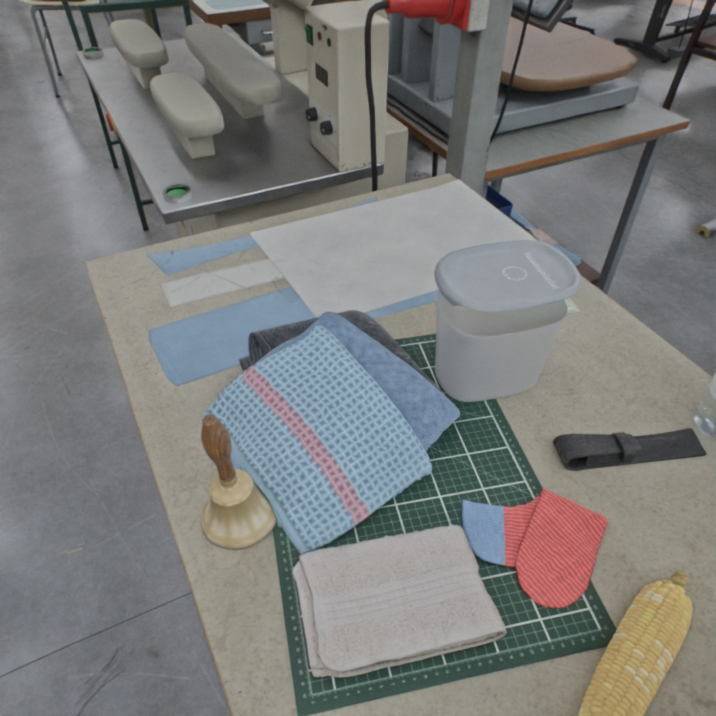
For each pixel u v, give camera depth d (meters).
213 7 2.244
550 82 1.456
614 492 0.680
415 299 0.926
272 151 1.269
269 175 1.195
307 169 1.214
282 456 0.643
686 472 0.700
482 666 0.545
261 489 0.640
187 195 1.118
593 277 1.985
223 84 1.336
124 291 0.937
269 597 0.593
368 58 1.025
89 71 1.590
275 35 1.599
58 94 3.591
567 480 0.692
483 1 1.001
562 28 1.734
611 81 1.625
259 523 0.632
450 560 0.588
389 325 0.883
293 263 0.990
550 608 0.583
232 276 0.966
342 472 0.643
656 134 1.569
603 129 1.555
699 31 3.182
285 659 0.552
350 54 1.061
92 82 1.540
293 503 0.637
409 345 0.847
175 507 0.665
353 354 0.740
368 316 0.836
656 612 0.539
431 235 1.052
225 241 1.037
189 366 0.820
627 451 0.694
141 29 1.532
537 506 0.649
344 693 0.529
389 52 1.616
